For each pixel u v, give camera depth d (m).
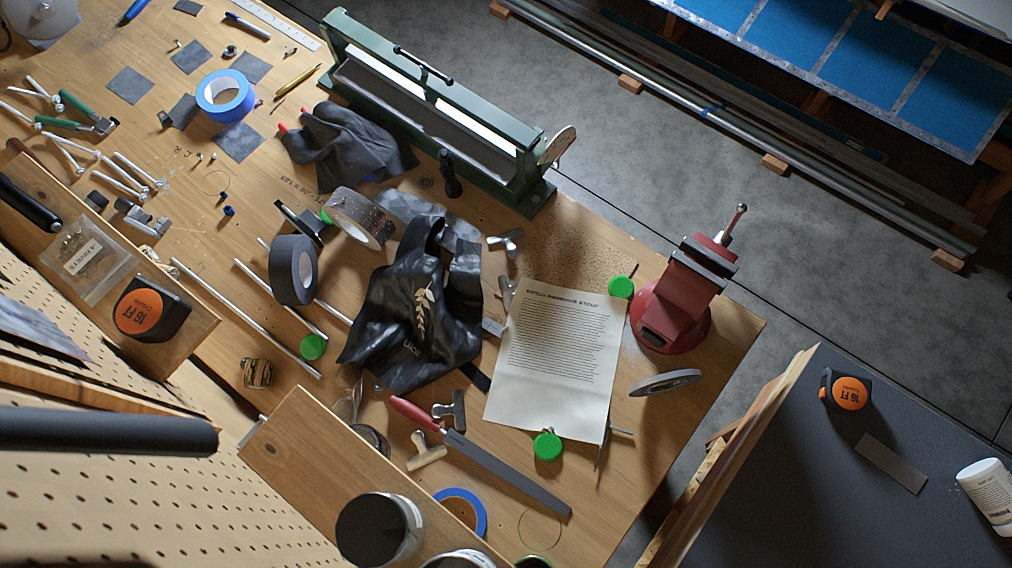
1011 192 2.187
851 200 2.215
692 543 1.050
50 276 0.821
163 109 1.422
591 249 1.230
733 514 1.060
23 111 1.446
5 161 1.399
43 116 1.417
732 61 2.455
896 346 2.025
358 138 1.301
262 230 1.296
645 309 1.078
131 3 1.543
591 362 1.153
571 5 2.554
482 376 1.156
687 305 1.060
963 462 1.066
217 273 1.267
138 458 0.495
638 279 1.205
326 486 0.704
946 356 2.004
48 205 0.860
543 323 1.183
